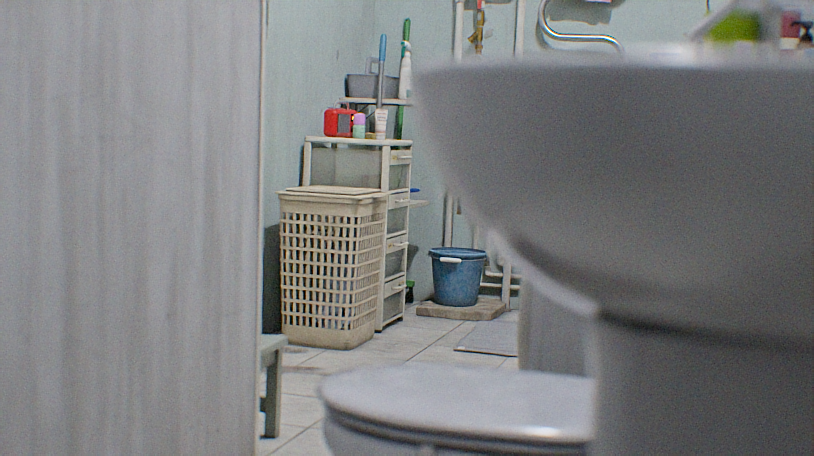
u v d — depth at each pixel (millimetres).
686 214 585
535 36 4770
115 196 1865
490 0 4814
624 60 575
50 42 1666
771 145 545
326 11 4391
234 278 2337
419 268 4995
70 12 1712
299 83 4169
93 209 1802
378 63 4724
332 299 3912
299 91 4175
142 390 1986
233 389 2361
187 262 2128
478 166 678
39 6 1635
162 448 2069
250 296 2421
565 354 1906
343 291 3776
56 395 1727
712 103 553
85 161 1772
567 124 605
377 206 3924
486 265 4864
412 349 3888
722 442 727
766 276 590
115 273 1877
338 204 3746
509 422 1367
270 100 3918
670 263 616
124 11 1864
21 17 1595
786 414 712
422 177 4960
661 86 564
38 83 1642
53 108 1681
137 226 1940
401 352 3828
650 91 568
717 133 556
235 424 2380
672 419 734
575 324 1897
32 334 1658
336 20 4507
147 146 1959
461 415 1387
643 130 576
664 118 568
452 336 4169
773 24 1871
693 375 724
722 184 565
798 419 710
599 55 587
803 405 707
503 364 3709
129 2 1878
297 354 3714
